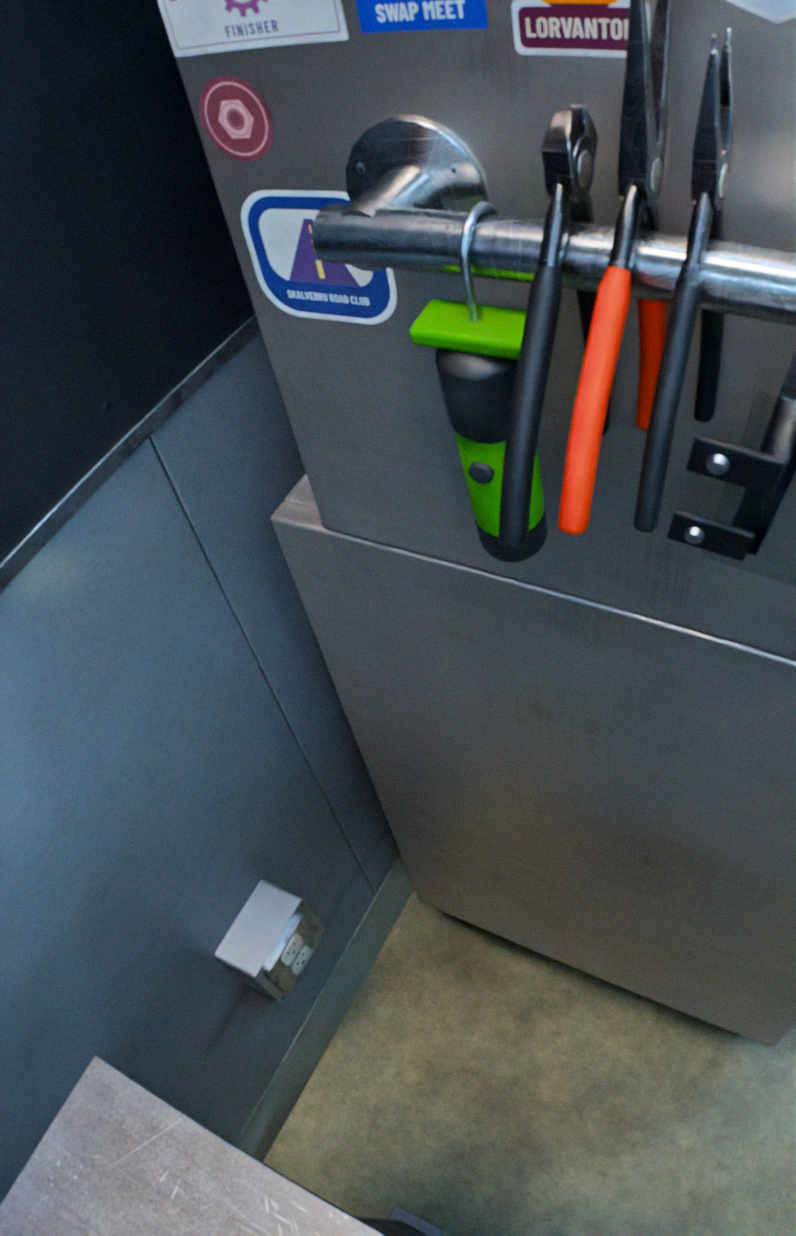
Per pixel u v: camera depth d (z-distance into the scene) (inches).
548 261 10.71
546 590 20.72
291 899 35.06
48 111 15.56
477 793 32.38
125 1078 16.20
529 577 20.56
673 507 16.53
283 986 35.47
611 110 10.82
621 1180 43.07
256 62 12.54
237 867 33.68
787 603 17.01
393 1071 48.71
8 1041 23.95
